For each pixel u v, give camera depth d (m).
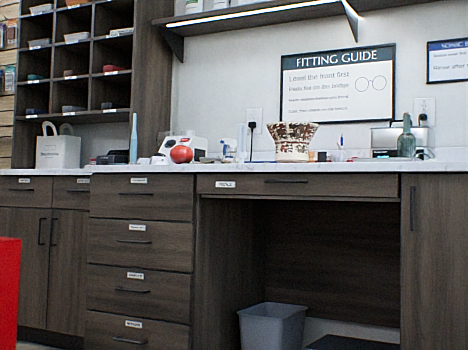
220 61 2.643
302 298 2.344
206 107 2.662
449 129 2.129
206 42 2.689
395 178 1.632
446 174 1.565
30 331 2.712
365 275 2.224
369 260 2.221
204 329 2.001
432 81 2.162
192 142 2.362
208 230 2.032
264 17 2.424
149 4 2.619
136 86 2.529
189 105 2.710
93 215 2.177
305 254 2.351
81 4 2.706
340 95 2.340
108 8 2.725
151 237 2.037
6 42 3.372
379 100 2.260
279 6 2.281
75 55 2.898
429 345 1.554
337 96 2.346
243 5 2.339
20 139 2.899
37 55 2.969
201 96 2.680
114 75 2.597
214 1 2.523
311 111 2.397
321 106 2.377
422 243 1.582
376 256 2.209
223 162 1.960
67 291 2.510
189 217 1.964
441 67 2.155
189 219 1.963
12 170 2.710
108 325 2.103
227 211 2.154
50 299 2.556
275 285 2.406
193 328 1.946
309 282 2.334
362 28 2.322
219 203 2.102
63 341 2.605
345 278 2.262
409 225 1.603
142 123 2.564
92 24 2.661
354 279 2.244
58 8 2.780
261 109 2.515
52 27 3.057
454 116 2.123
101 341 2.113
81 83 2.802
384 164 1.630
